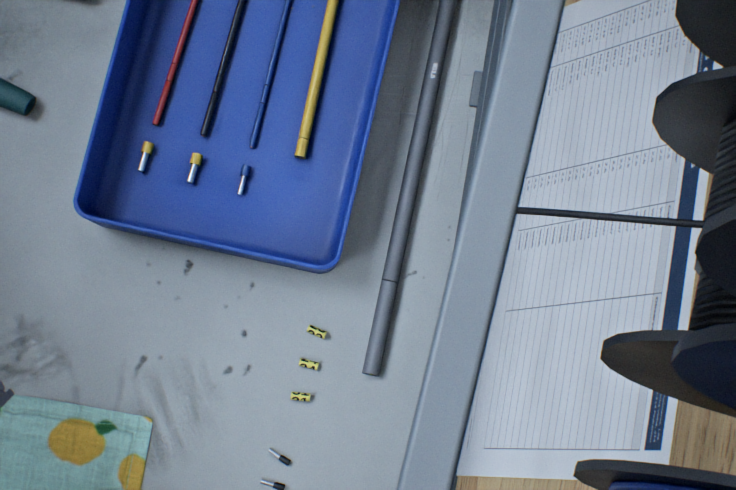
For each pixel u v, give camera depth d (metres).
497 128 0.232
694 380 0.459
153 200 1.115
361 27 1.135
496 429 1.038
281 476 1.081
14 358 1.100
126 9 1.101
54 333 1.102
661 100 0.677
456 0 1.134
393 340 1.096
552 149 1.059
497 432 1.036
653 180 0.957
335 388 1.091
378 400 1.089
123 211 1.114
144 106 1.128
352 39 1.134
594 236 0.995
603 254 0.983
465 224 0.229
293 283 1.105
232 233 1.110
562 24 1.085
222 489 1.080
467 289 0.228
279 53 1.133
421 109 1.116
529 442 1.003
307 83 1.129
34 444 1.087
